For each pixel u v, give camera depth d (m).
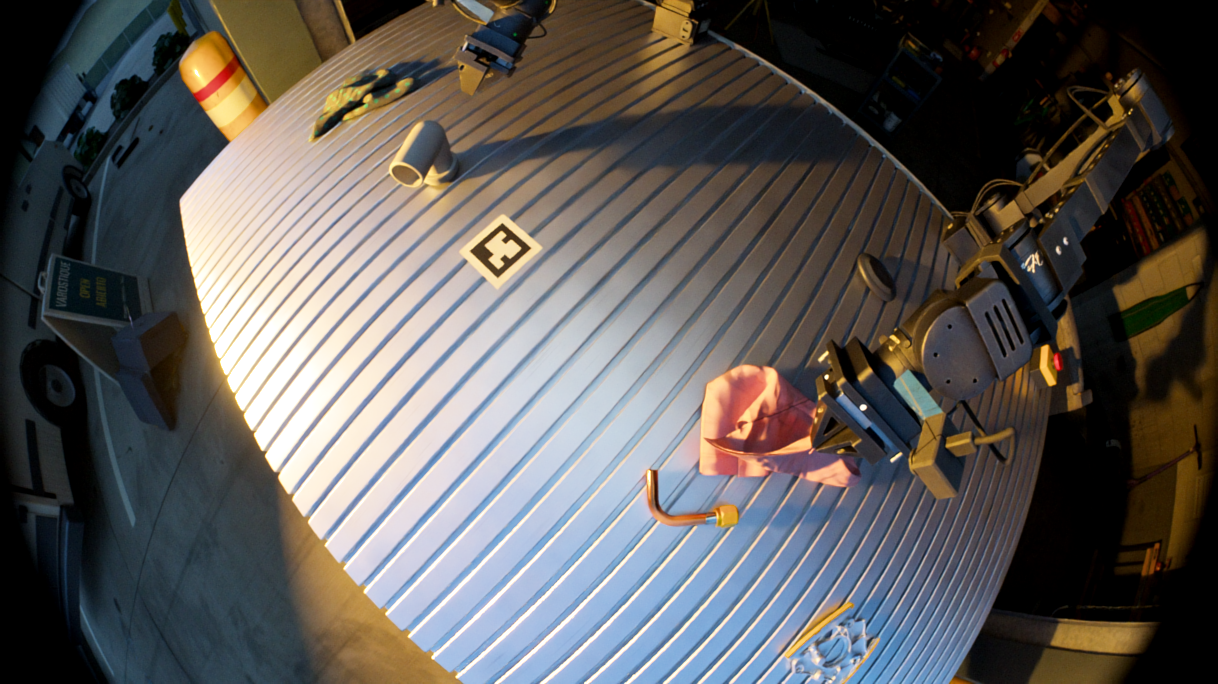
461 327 0.435
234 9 0.350
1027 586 1.022
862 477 0.415
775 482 0.408
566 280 0.477
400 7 1.817
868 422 0.244
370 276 0.445
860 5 2.824
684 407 0.428
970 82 2.898
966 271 0.192
